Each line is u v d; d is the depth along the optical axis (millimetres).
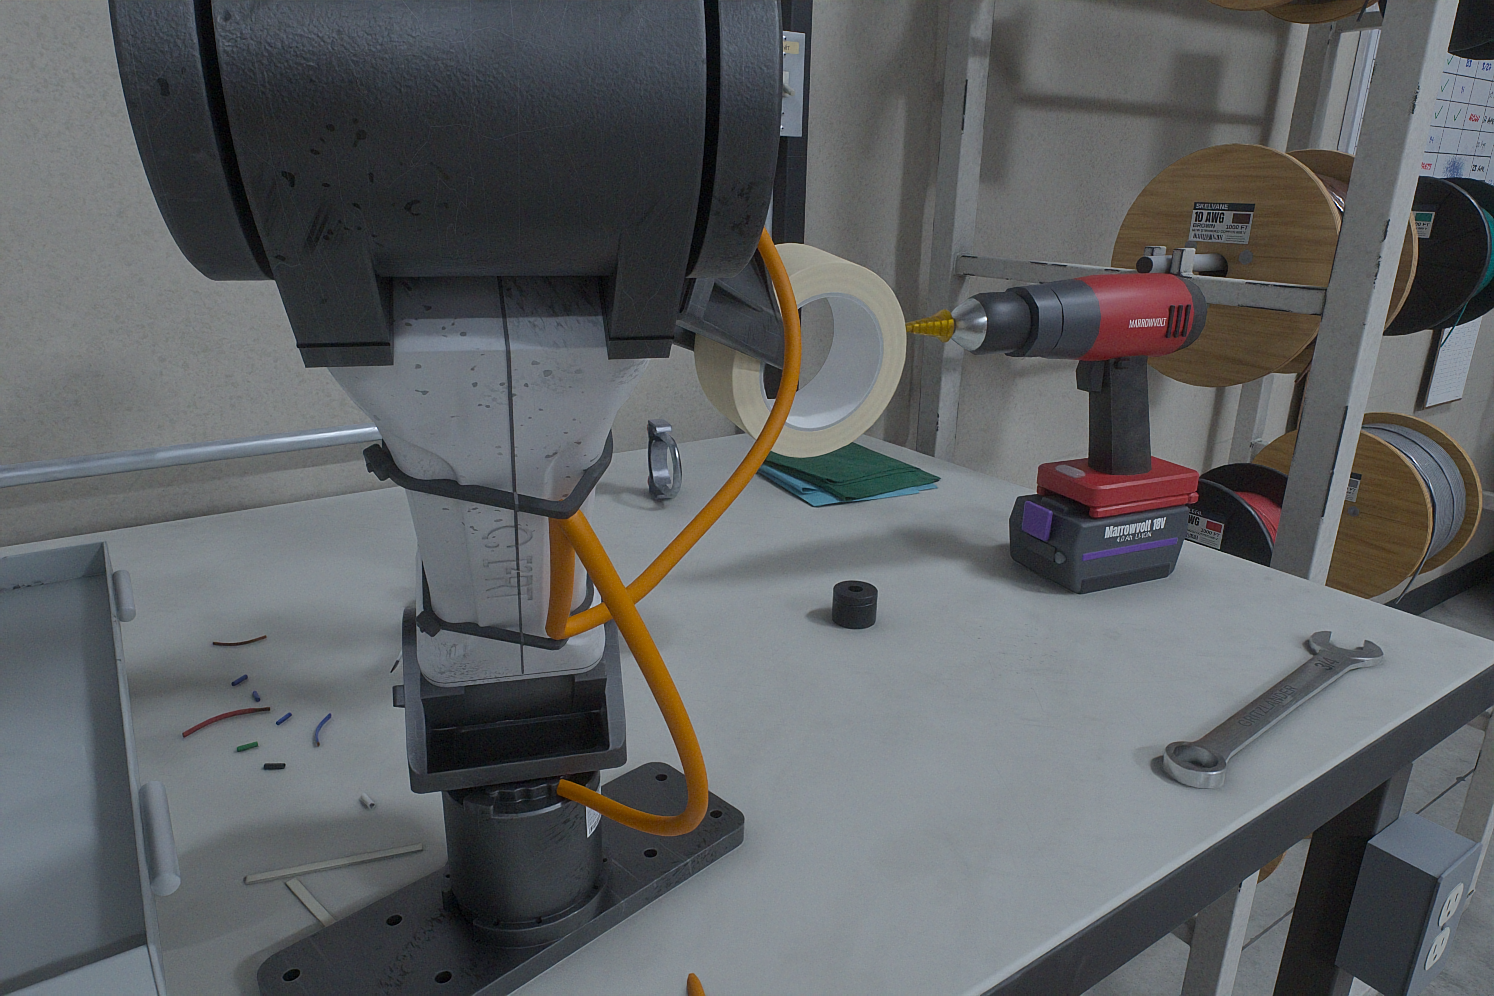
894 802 476
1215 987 1092
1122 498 718
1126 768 507
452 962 360
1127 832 457
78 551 560
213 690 567
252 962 372
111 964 266
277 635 636
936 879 423
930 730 539
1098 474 736
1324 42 1607
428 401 189
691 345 547
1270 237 1013
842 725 543
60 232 785
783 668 605
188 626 646
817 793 482
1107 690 586
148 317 836
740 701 566
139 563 749
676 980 367
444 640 306
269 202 136
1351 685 598
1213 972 1091
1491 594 3005
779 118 146
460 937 372
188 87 124
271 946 380
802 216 1154
